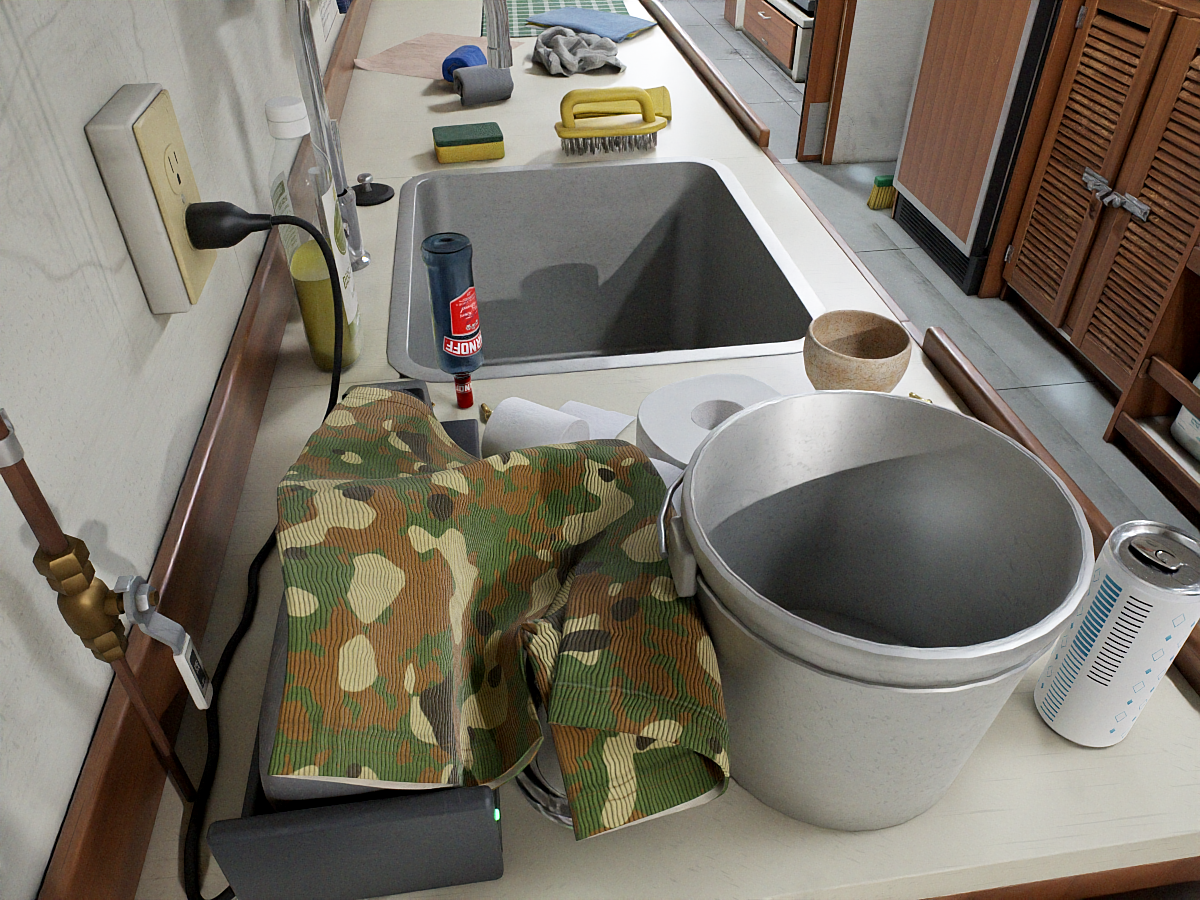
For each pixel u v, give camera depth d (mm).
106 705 462
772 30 4761
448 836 424
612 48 1625
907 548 543
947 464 502
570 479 536
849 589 579
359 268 994
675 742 398
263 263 855
